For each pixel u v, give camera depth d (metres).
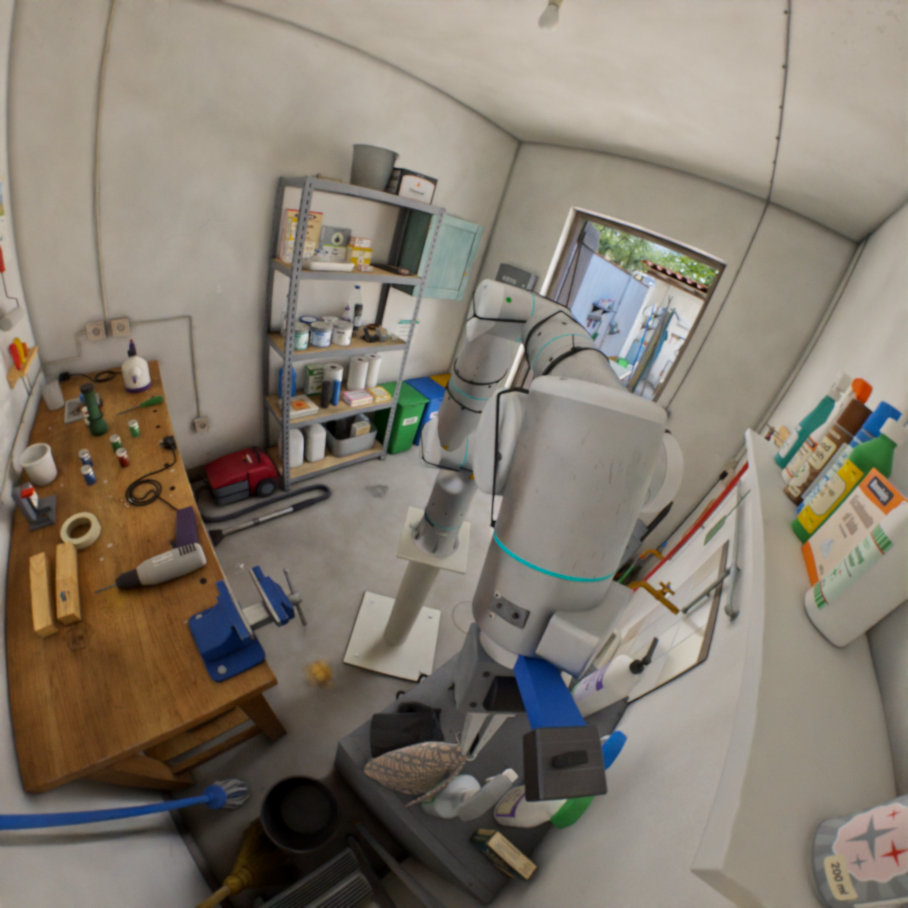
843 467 0.308
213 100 0.889
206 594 0.685
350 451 2.440
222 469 1.850
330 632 1.510
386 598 1.738
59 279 0.892
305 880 0.545
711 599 0.755
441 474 0.966
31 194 0.633
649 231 1.705
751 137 0.760
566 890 0.270
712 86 0.621
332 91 1.156
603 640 0.195
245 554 1.699
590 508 0.191
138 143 0.815
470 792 0.371
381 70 1.197
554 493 0.200
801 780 0.102
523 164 2.074
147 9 0.476
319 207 1.547
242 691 0.549
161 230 1.105
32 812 0.202
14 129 0.451
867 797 0.079
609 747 0.417
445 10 0.694
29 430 0.807
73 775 0.291
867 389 0.371
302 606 1.574
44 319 0.920
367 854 0.778
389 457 2.722
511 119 1.639
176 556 0.669
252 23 0.738
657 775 0.382
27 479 0.683
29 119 0.469
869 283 0.656
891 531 0.166
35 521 0.590
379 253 1.977
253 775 0.903
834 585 0.209
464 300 2.749
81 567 0.592
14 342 0.677
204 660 0.557
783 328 1.306
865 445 0.277
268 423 2.170
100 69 0.530
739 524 0.905
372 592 1.757
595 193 1.816
